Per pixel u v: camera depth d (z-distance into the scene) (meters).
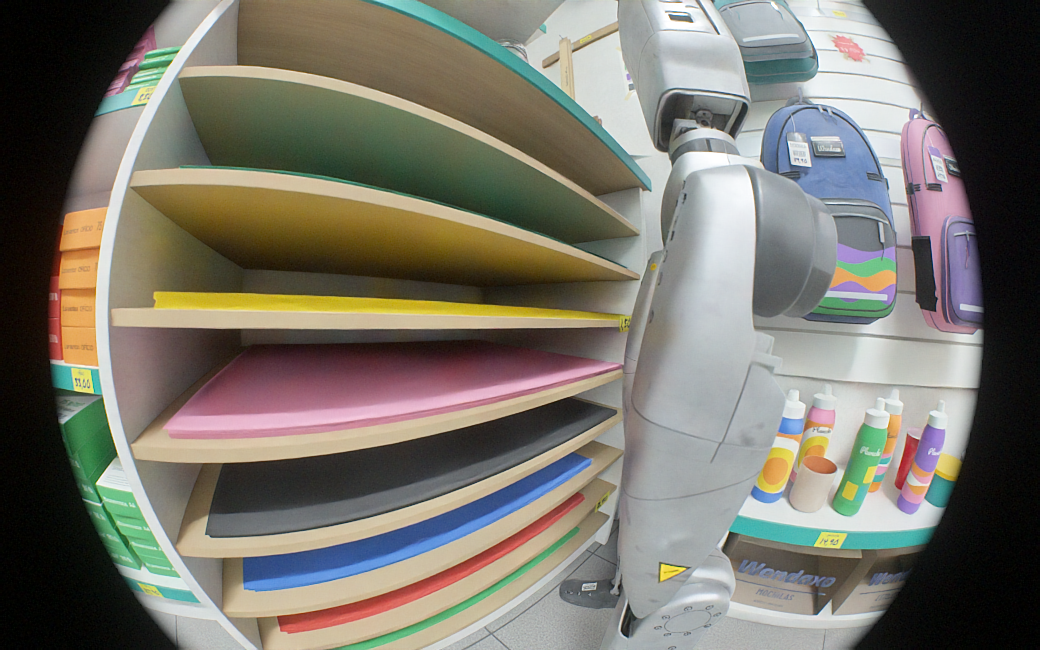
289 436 0.157
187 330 0.173
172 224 0.114
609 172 0.493
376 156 0.264
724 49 0.138
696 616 0.105
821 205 0.087
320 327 0.166
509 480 0.306
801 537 0.176
